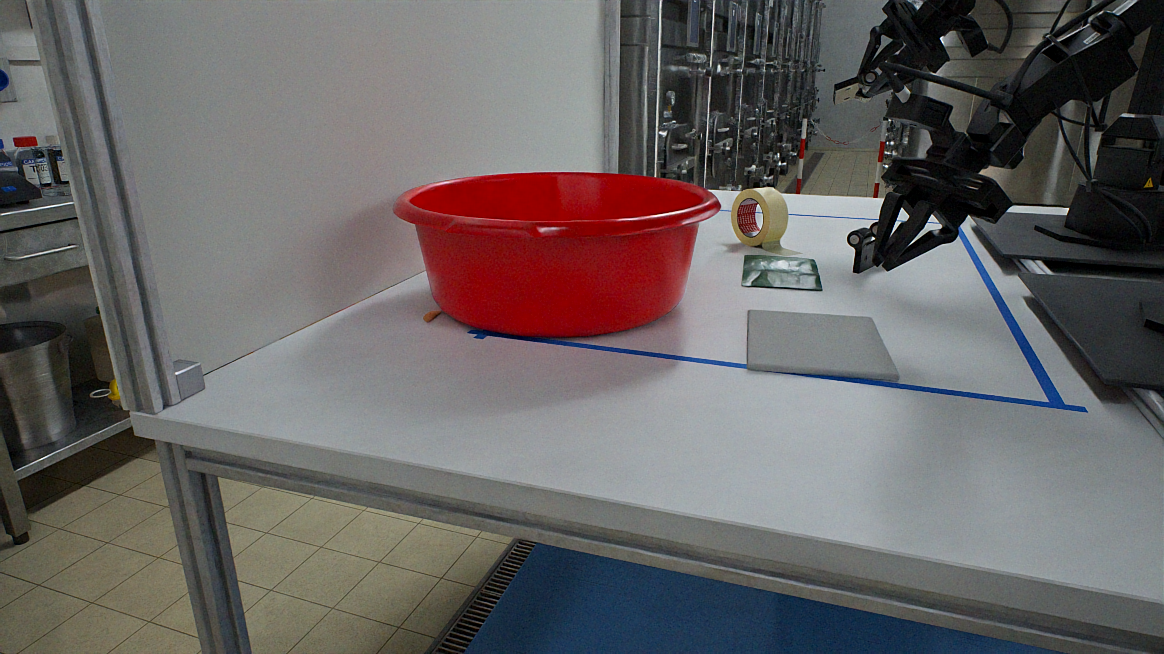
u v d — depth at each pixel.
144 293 0.617
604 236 0.728
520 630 1.318
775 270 1.087
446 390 0.685
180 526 0.687
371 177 0.942
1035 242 1.155
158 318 0.628
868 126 11.036
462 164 1.165
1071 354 0.773
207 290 0.712
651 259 0.793
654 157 2.981
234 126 0.722
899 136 5.771
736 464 0.557
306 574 1.815
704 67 3.775
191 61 0.667
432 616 1.677
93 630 1.634
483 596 1.742
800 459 0.565
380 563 1.856
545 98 1.456
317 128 0.836
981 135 0.740
